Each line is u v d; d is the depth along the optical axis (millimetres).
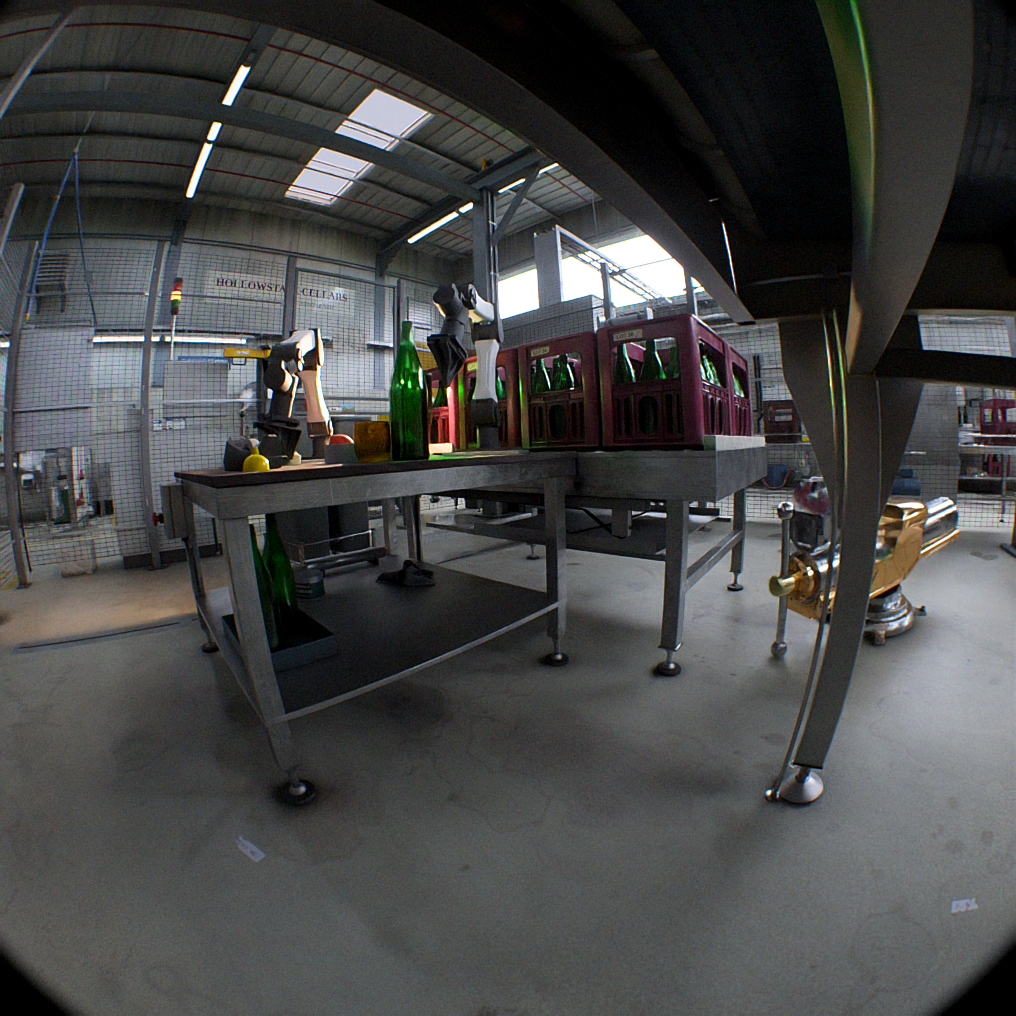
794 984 153
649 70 277
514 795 685
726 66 232
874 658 910
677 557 1075
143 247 4906
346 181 6290
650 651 1263
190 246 5572
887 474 518
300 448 2036
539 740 866
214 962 202
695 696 969
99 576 1880
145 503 2141
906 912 160
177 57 2179
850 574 505
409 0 145
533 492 1365
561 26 292
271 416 912
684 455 1021
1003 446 1616
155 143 3496
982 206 231
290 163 5065
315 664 826
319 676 776
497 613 1142
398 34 127
